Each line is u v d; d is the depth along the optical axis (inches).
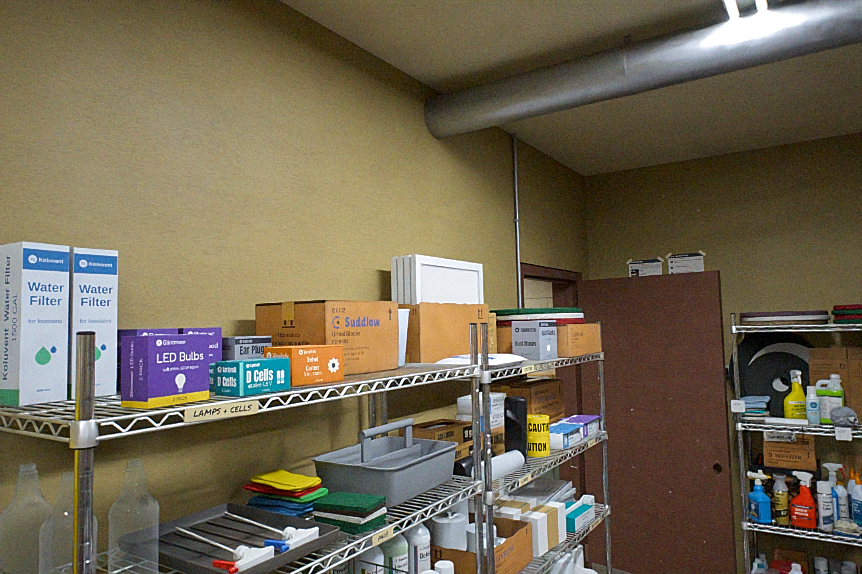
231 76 67.95
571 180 160.71
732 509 132.43
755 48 74.79
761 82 104.85
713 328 135.51
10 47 49.24
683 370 139.77
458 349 91.14
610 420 151.80
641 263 160.21
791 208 141.63
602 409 113.46
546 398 108.60
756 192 145.85
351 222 83.96
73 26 53.58
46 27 51.67
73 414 37.94
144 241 58.05
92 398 34.87
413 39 85.96
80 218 53.14
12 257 43.58
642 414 146.15
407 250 94.97
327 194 80.17
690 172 154.41
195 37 64.23
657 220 158.43
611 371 152.06
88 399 34.62
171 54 61.69
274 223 72.06
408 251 95.18
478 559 71.65
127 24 57.87
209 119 65.13
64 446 50.95
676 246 155.52
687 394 138.96
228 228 66.40
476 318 96.50
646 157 151.61
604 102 112.64
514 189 129.99
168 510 58.53
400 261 85.70
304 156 76.96
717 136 135.48
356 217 84.93
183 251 61.54
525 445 88.89
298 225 75.37
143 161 58.44
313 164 78.26
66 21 53.10
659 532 142.35
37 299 43.68
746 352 141.94
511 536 89.46
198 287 62.78
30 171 49.97
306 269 76.10
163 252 59.66
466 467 78.90
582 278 163.58
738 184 148.11
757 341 141.66
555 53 91.56
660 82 82.40
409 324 83.85
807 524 122.79
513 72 98.14
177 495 59.42
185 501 60.11
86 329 46.94
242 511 60.28
